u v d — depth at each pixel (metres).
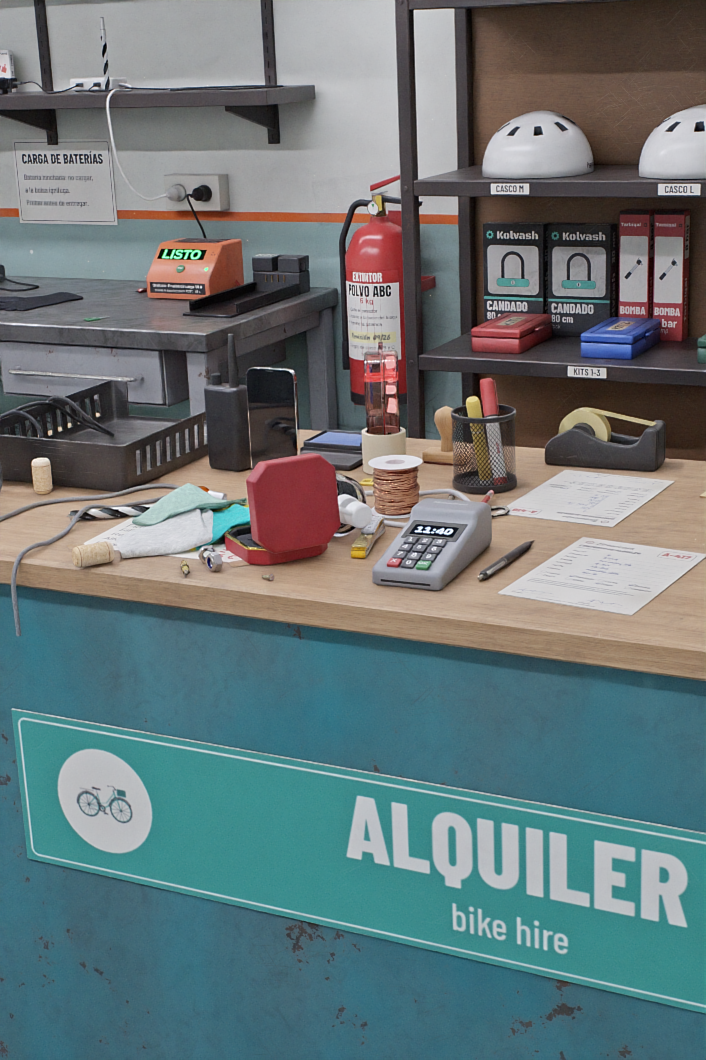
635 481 2.056
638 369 3.208
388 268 3.573
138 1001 2.000
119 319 3.516
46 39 3.983
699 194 3.057
